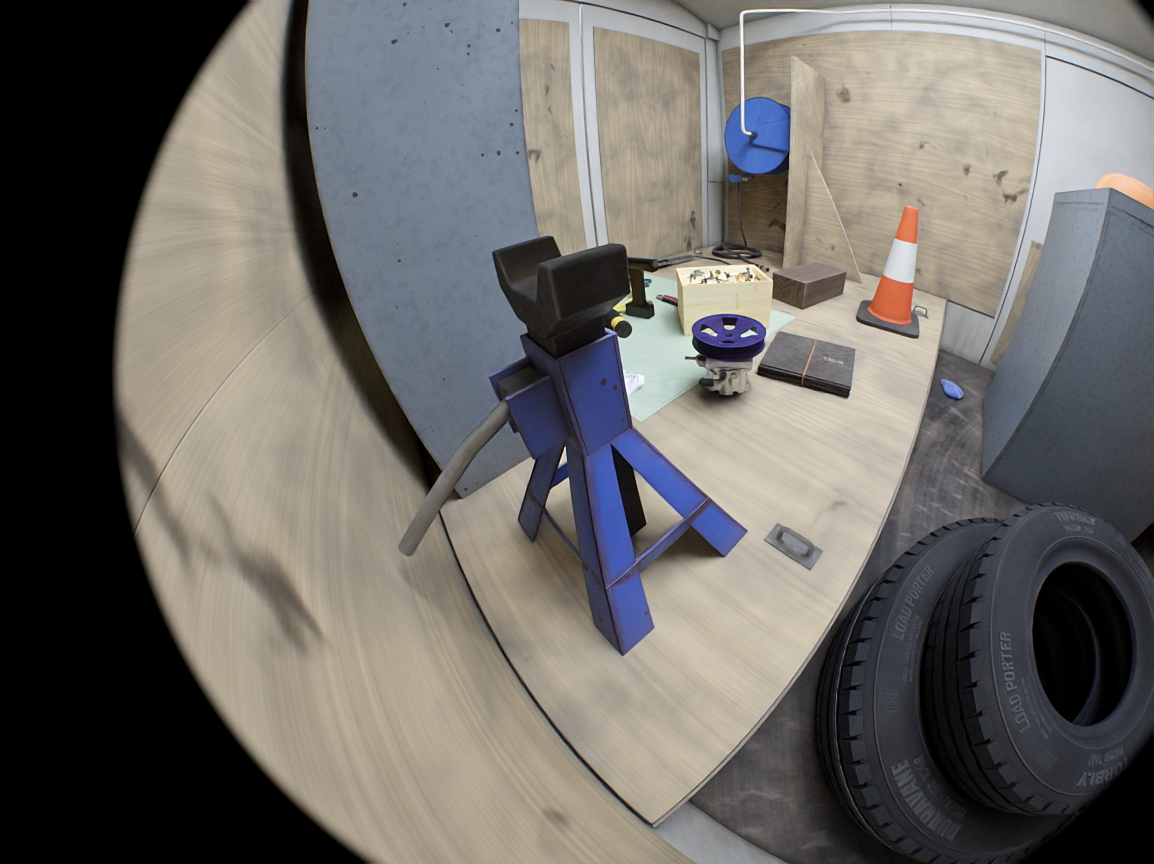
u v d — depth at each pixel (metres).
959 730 0.149
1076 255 0.413
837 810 0.193
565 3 0.701
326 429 0.179
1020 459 0.612
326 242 0.291
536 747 0.150
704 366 0.638
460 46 0.204
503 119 0.299
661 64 1.144
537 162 1.013
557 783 0.119
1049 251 0.596
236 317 0.073
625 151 1.267
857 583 0.559
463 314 0.376
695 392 0.705
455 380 0.397
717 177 1.760
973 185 0.923
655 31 1.023
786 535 0.419
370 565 0.149
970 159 0.872
